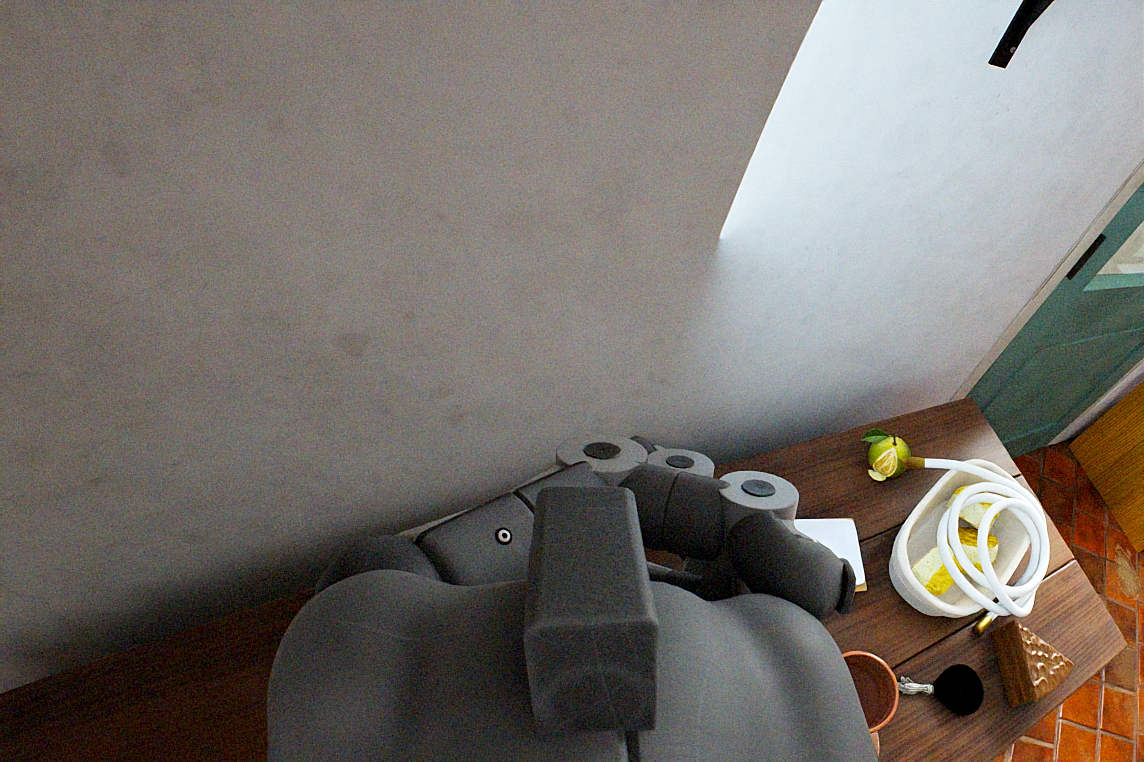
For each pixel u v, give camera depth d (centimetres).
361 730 5.8
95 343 20.4
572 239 41.1
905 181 56.0
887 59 41.6
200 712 33.2
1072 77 53.0
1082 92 55.8
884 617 71.4
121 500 28.8
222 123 18.8
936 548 70.5
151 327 23.1
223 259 24.1
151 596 37.7
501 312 42.8
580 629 5.4
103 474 26.2
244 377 31.0
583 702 5.8
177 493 32.9
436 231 33.3
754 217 50.0
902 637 71.0
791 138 44.3
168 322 23.8
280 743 5.5
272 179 23.1
